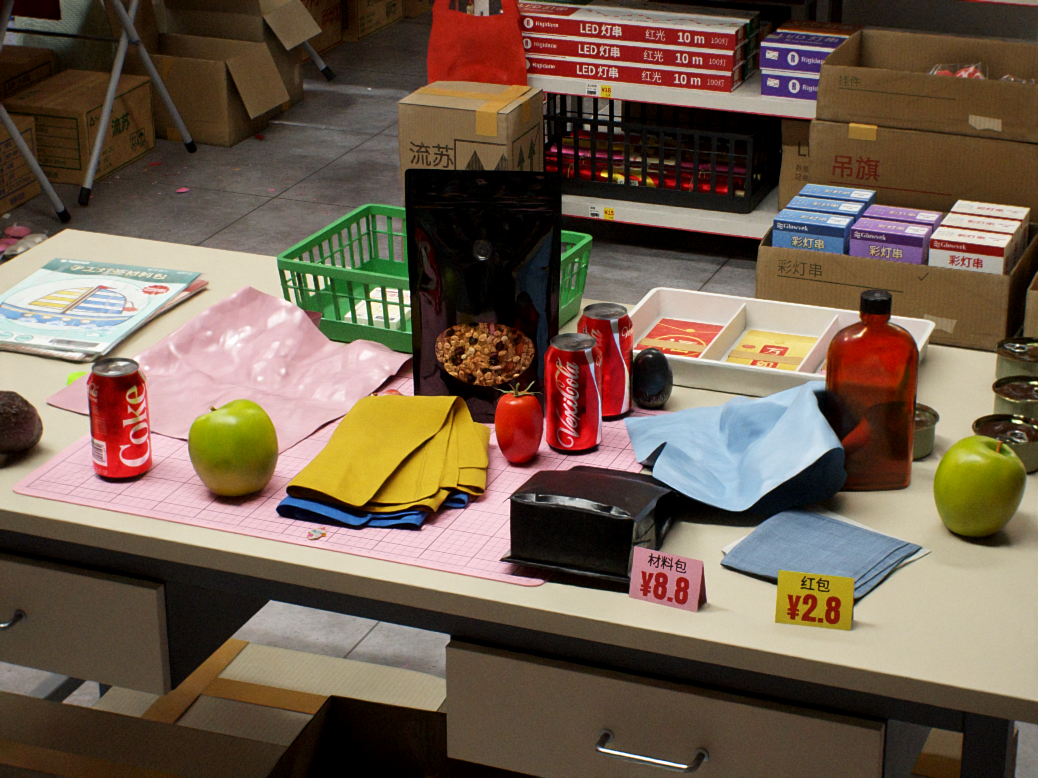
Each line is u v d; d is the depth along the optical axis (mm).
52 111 5872
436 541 2311
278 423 2573
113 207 5759
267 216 5686
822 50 5049
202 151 6199
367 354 2705
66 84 6073
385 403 2508
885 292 2355
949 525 2311
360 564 2270
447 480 2386
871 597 2200
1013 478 2274
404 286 2733
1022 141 3871
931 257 3725
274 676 3153
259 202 5789
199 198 5822
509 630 2262
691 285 5214
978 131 3894
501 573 2246
